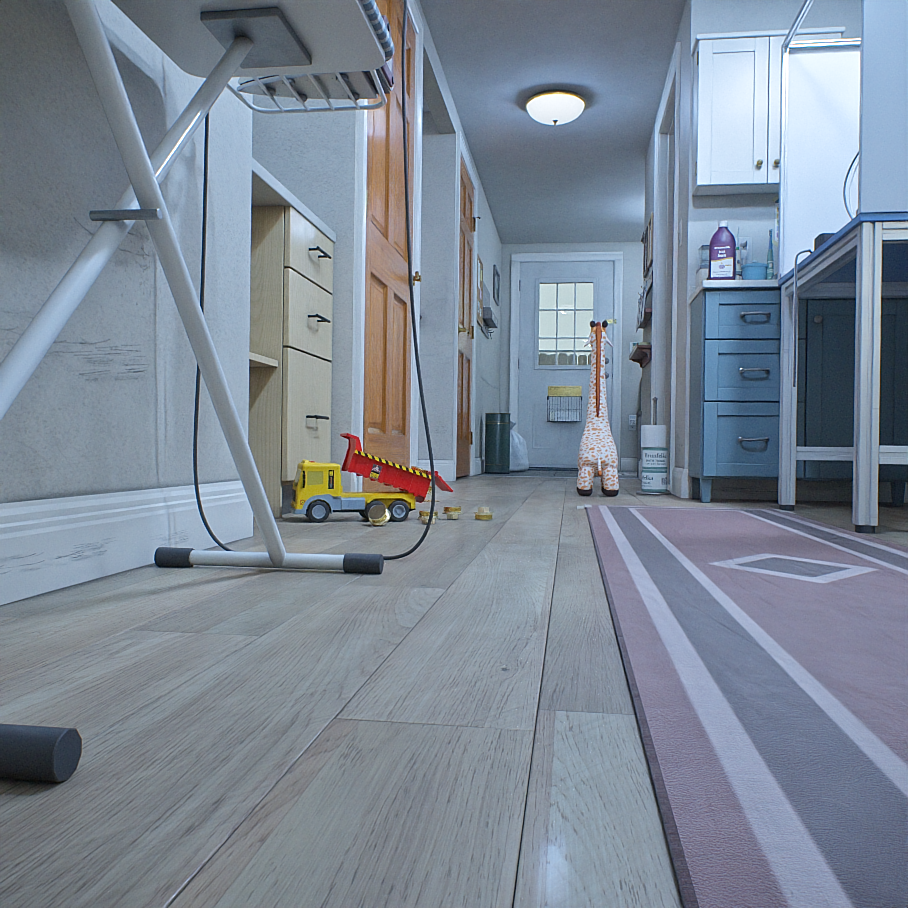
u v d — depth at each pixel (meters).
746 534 2.030
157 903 0.378
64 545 1.190
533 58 4.445
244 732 0.603
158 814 0.468
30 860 0.415
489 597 1.161
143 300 1.427
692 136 3.662
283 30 1.274
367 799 0.492
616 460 3.679
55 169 1.180
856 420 2.193
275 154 2.823
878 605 1.108
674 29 4.118
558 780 0.524
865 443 2.162
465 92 4.883
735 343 3.281
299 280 2.446
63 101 1.196
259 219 2.370
